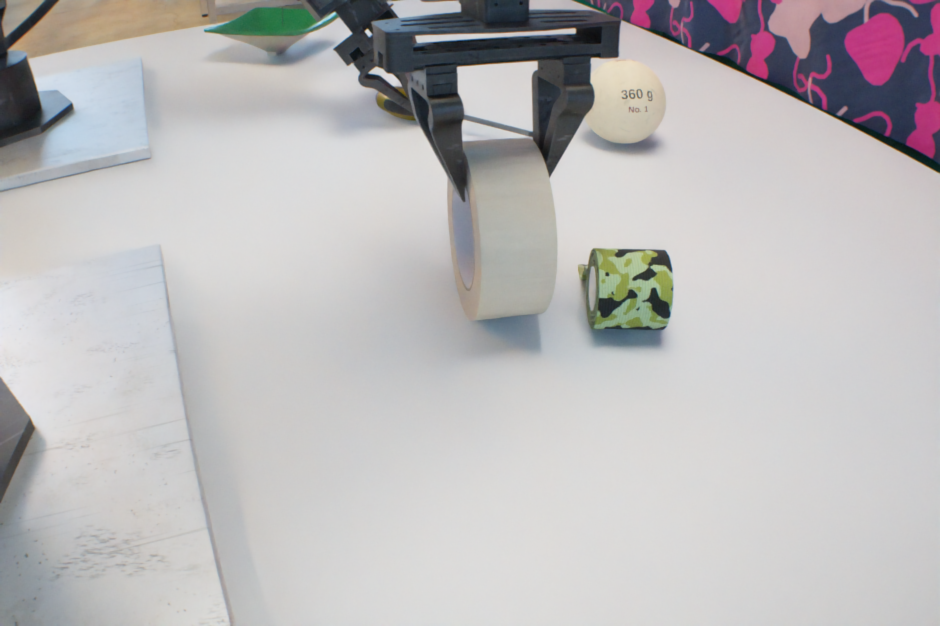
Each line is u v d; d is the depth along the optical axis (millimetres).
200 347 497
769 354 497
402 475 406
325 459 415
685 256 604
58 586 315
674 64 1073
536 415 448
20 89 805
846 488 393
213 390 461
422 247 609
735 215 667
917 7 774
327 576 349
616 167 747
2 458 369
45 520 347
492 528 377
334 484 400
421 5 1373
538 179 459
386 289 558
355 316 529
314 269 580
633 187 709
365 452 420
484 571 354
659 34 1413
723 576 348
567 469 411
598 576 351
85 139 782
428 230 633
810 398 458
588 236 628
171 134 825
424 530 375
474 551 364
